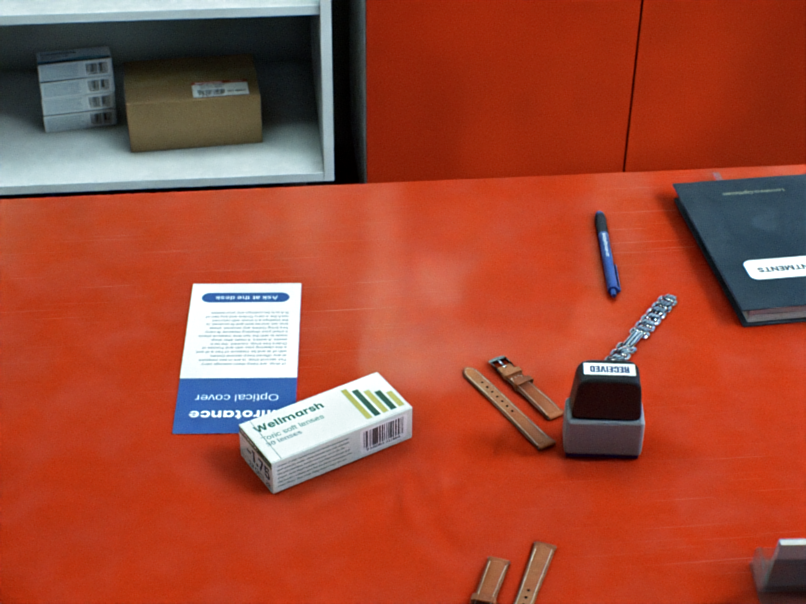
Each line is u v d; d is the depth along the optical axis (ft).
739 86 9.266
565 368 4.416
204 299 4.652
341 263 4.821
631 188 5.198
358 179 10.085
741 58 9.155
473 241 4.929
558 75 9.094
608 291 4.699
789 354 4.483
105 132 9.511
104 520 3.898
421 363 4.425
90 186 9.058
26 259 4.814
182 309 4.616
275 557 3.803
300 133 9.535
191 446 4.126
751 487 4.029
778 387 4.361
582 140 9.373
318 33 8.944
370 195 5.140
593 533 3.885
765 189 5.083
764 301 4.581
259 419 4.052
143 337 4.504
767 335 4.555
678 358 4.461
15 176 9.086
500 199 5.132
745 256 4.769
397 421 4.097
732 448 4.151
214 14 8.542
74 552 3.807
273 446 3.968
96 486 3.997
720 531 3.898
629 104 9.261
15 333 4.511
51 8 8.490
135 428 4.181
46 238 4.908
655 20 8.949
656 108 9.296
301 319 4.585
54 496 3.965
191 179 9.102
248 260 4.826
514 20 8.854
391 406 4.102
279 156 9.312
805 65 9.229
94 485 4.000
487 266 4.819
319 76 9.112
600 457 4.114
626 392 3.975
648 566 3.797
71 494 3.972
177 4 8.553
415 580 3.748
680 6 8.913
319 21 8.730
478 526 3.900
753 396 4.328
